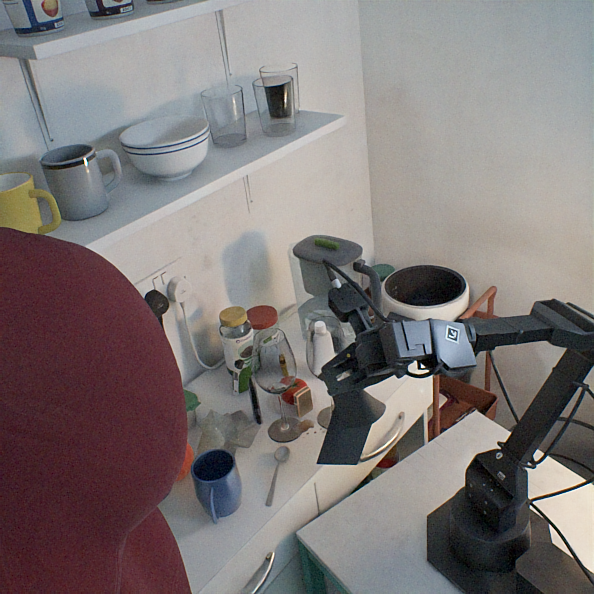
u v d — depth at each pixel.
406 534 1.159
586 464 1.793
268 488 1.190
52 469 0.400
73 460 0.402
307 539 1.173
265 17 1.399
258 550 1.146
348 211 1.821
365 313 0.918
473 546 1.054
